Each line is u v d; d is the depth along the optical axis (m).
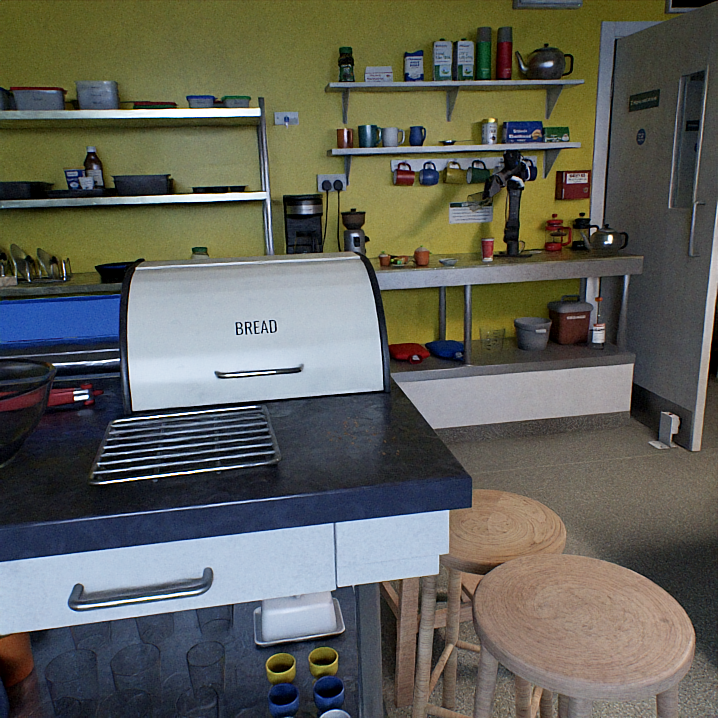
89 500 0.681
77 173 3.012
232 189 3.048
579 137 3.672
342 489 0.688
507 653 0.913
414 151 3.341
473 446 3.360
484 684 1.057
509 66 3.383
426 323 3.786
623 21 3.543
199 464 0.760
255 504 0.674
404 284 3.141
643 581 1.060
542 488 2.887
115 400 0.999
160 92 3.262
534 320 3.686
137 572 0.689
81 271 3.402
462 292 3.777
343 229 3.575
